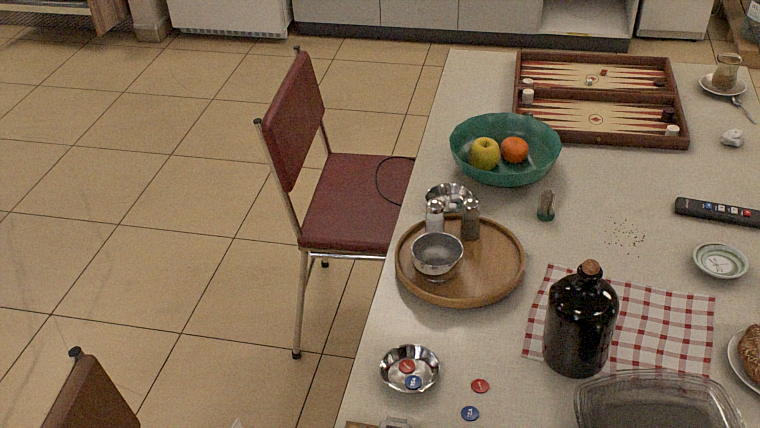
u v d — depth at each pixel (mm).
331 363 2163
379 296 1340
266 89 3446
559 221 1482
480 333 1262
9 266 2555
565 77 1917
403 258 1380
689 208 1470
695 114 1769
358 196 1999
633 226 1461
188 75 3586
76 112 3355
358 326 2271
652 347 1221
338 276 2447
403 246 1406
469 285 1318
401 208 1536
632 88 1859
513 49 3653
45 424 1070
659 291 1319
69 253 2595
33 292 2449
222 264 2517
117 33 3994
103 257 2571
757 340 1171
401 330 1275
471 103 1852
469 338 1254
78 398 1118
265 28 3723
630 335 1243
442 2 3538
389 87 3412
